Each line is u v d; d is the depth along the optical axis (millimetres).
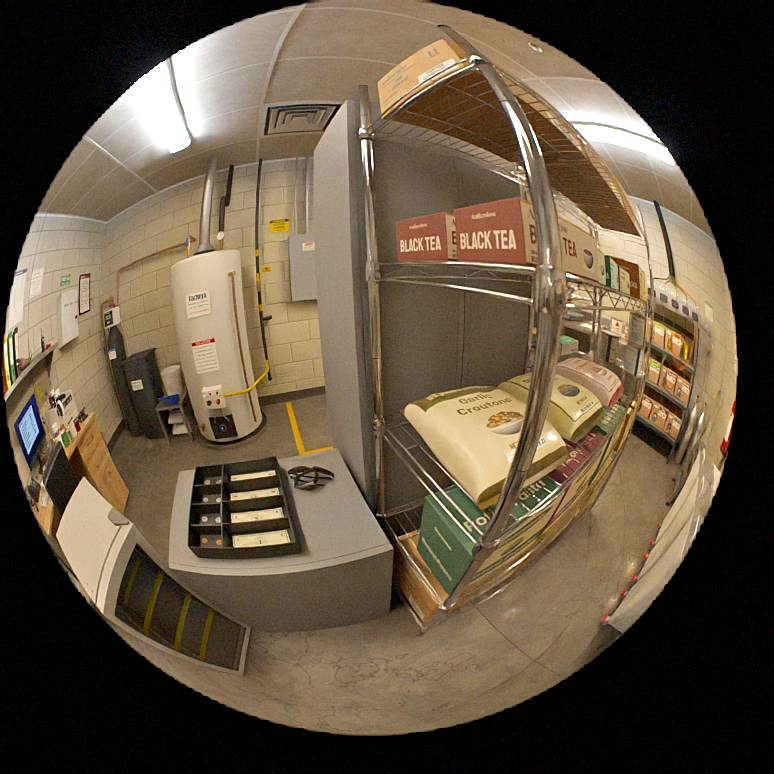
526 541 492
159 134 545
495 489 356
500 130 337
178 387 2142
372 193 492
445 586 472
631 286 467
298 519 636
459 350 737
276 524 581
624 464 1258
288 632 626
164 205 1694
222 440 2037
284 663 390
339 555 527
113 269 1612
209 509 594
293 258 2379
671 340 915
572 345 1203
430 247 383
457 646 506
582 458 548
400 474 801
